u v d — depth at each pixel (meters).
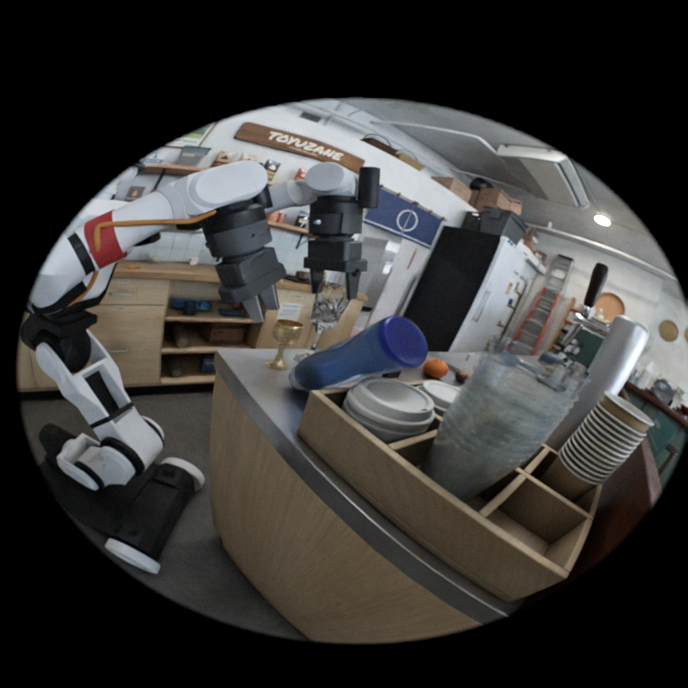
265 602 0.615
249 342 1.922
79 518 0.520
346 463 0.291
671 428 0.400
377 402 0.287
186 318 1.463
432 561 0.204
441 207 2.659
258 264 0.372
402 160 2.026
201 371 1.845
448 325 2.952
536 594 0.141
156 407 1.479
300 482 0.331
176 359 1.759
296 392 0.456
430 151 2.673
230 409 0.478
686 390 3.148
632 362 0.316
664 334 3.559
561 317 4.798
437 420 0.345
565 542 0.186
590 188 1.887
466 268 2.726
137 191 1.010
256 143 1.287
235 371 0.462
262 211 0.317
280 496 0.375
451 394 0.404
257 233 0.325
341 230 0.415
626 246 2.874
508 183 2.998
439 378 0.721
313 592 0.360
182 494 0.846
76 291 0.207
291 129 1.314
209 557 0.742
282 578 0.448
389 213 2.335
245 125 1.095
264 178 0.270
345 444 0.290
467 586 0.173
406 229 2.565
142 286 1.162
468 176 3.303
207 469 1.201
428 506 0.220
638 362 4.142
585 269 4.218
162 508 0.729
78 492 0.593
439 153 2.736
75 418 1.066
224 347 1.785
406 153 2.557
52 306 0.190
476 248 2.606
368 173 0.361
